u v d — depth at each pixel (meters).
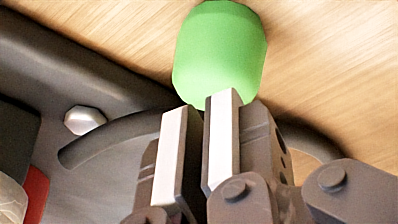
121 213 0.324
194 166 0.165
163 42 0.234
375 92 0.241
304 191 0.132
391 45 0.219
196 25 0.208
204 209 0.161
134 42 0.236
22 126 0.251
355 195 0.125
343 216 0.122
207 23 0.207
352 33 0.217
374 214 0.119
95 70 0.238
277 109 0.258
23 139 0.249
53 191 0.314
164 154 0.164
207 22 0.207
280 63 0.234
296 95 0.249
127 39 0.235
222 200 0.140
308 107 0.254
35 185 0.294
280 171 0.157
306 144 0.258
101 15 0.227
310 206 0.129
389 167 0.281
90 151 0.246
